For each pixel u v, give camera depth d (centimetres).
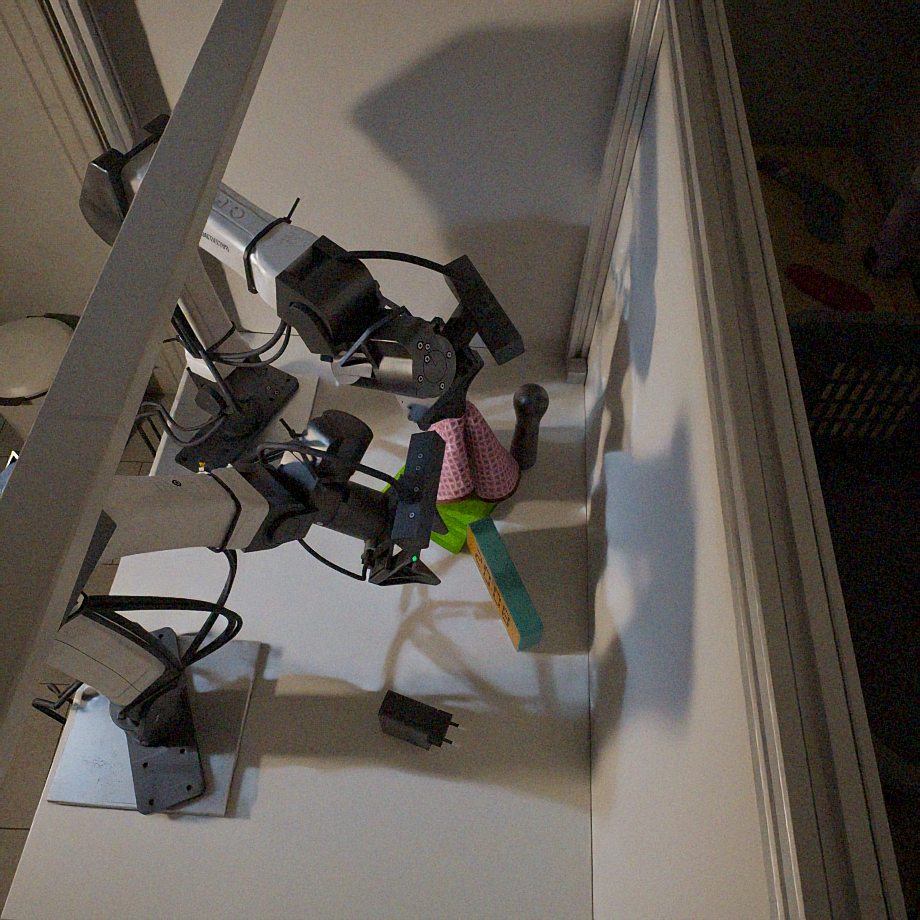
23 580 29.8
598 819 80.6
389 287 110.4
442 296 111.2
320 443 76.5
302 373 115.4
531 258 104.0
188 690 90.1
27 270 187.0
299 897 80.1
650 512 66.2
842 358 95.3
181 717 86.7
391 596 97.9
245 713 89.0
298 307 68.5
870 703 91.9
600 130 87.3
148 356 36.6
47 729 175.2
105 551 58.3
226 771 85.5
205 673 91.2
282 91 85.9
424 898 80.3
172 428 109.5
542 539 102.6
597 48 79.4
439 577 99.4
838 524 104.6
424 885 81.0
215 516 67.7
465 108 86.1
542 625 90.0
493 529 96.2
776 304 40.6
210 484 68.7
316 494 80.7
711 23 54.9
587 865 82.3
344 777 86.4
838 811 27.6
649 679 62.4
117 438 34.1
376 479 107.0
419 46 80.5
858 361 95.6
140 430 112.5
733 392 37.4
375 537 84.1
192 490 66.1
